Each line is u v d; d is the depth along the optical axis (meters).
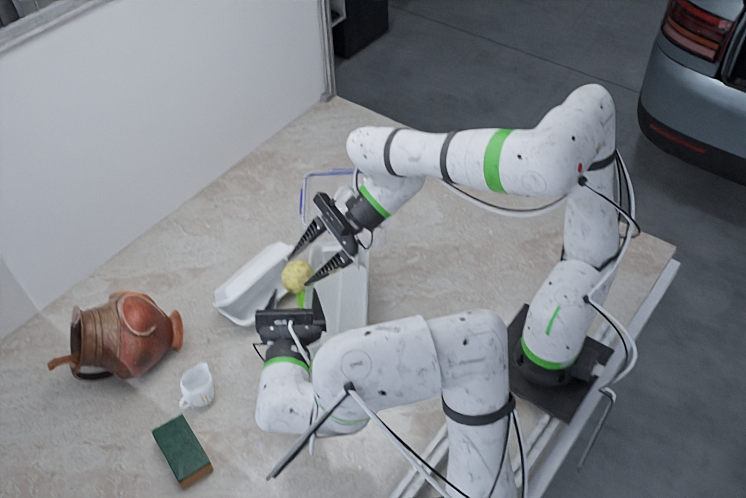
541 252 1.943
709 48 2.631
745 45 2.862
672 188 3.324
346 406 0.943
